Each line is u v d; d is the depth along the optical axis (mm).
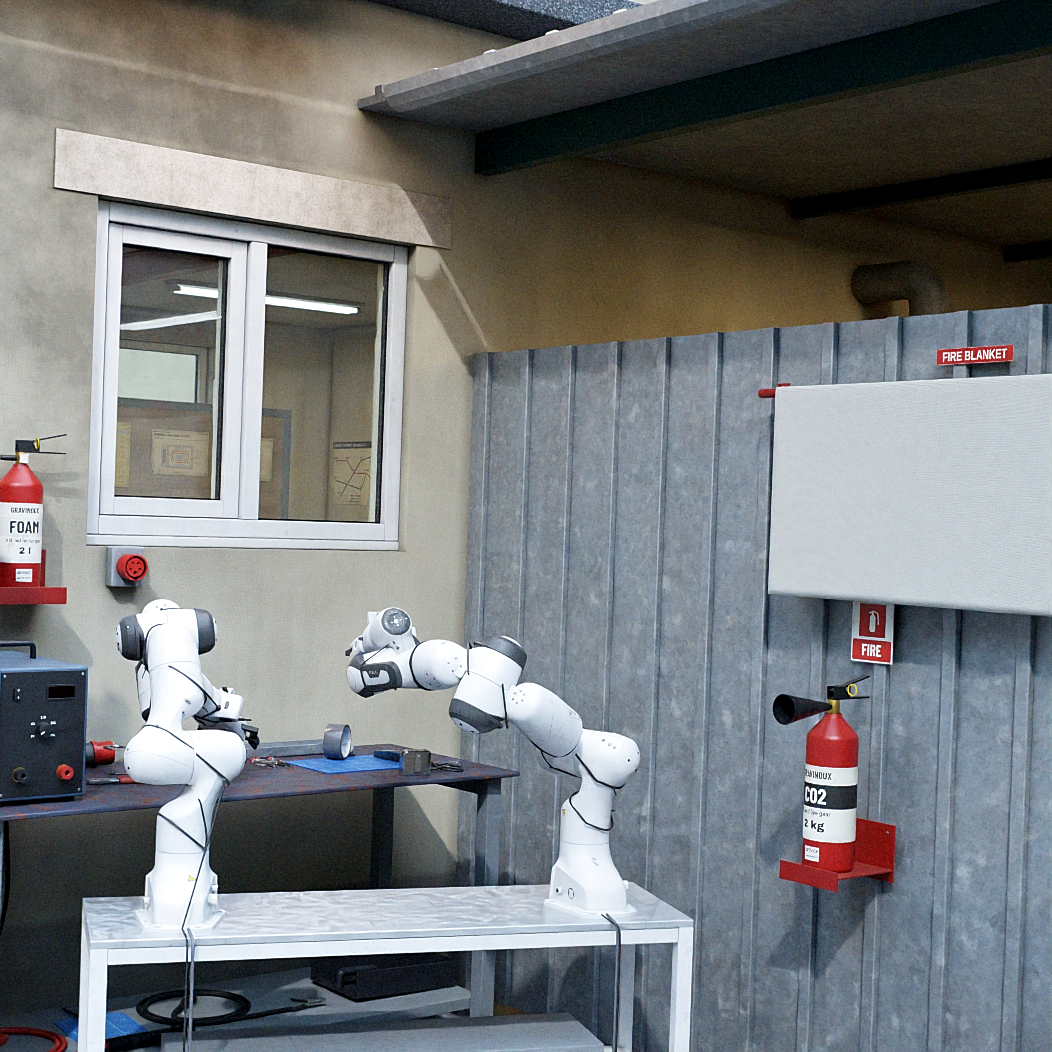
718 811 4310
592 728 4690
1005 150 5105
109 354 4472
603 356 4689
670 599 4462
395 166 4949
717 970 4301
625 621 4596
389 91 4536
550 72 4396
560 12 4997
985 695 3695
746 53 4155
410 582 5024
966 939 3720
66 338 4333
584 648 4724
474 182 5130
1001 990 3647
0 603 4102
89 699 4401
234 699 4155
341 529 4915
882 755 3887
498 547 5033
